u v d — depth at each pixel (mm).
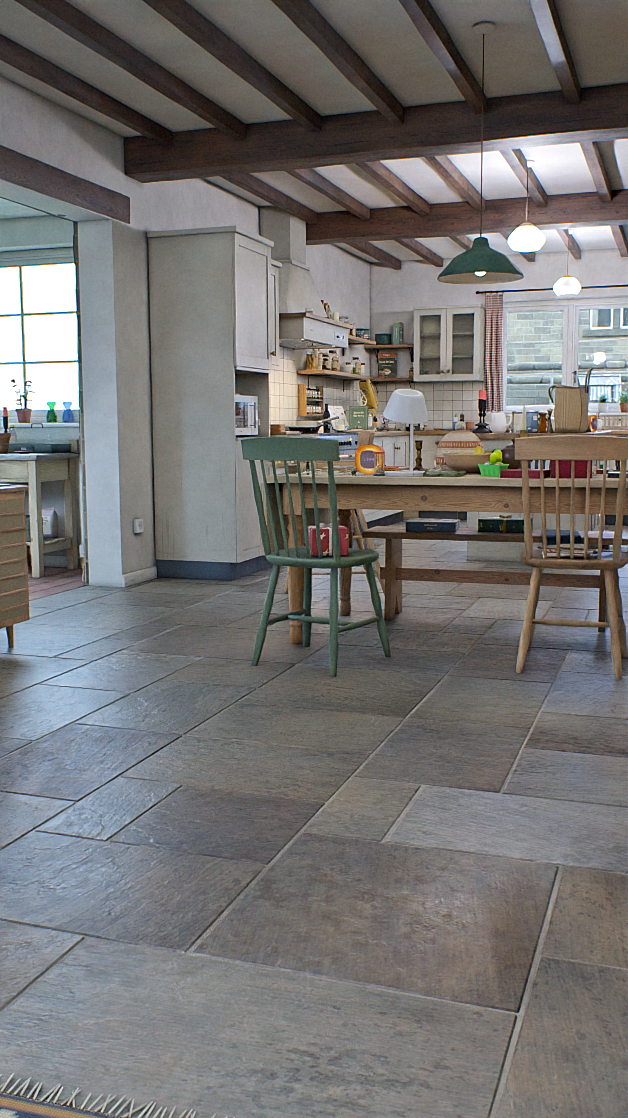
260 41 4671
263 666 4282
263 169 6119
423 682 4004
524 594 6045
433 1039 1683
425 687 3928
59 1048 1665
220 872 2315
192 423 6571
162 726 3438
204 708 3653
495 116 5497
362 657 4439
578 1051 1649
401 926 2062
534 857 2386
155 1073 1599
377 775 2949
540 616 5355
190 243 6431
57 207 5787
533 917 2096
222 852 2423
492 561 7521
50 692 3884
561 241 9866
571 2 4256
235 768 3015
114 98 5475
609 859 2373
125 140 6218
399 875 2295
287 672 4178
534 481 4215
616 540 4013
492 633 4932
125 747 3216
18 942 2006
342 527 4296
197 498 6622
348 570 5363
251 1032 1705
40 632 5011
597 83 5275
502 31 4568
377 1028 1715
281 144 5901
